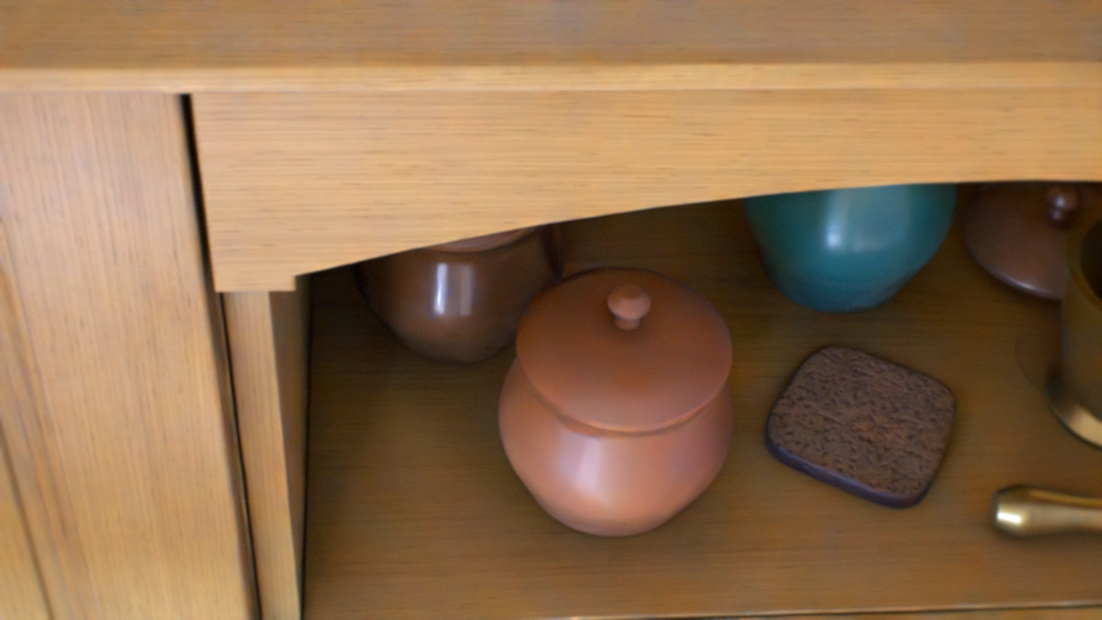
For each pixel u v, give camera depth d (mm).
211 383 695
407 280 924
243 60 493
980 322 1019
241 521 786
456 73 497
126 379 690
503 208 638
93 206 623
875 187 940
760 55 505
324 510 906
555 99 602
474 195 632
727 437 878
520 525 905
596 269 882
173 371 688
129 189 618
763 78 506
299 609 850
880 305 1017
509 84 501
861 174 637
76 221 627
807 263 971
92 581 786
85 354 678
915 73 508
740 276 1036
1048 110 621
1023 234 1034
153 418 708
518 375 872
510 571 885
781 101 610
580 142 617
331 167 618
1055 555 907
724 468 937
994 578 896
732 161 628
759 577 890
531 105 604
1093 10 526
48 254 638
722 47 506
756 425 958
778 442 935
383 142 611
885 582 891
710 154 625
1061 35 517
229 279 655
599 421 823
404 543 894
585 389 826
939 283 1039
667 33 510
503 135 613
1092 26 521
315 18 507
